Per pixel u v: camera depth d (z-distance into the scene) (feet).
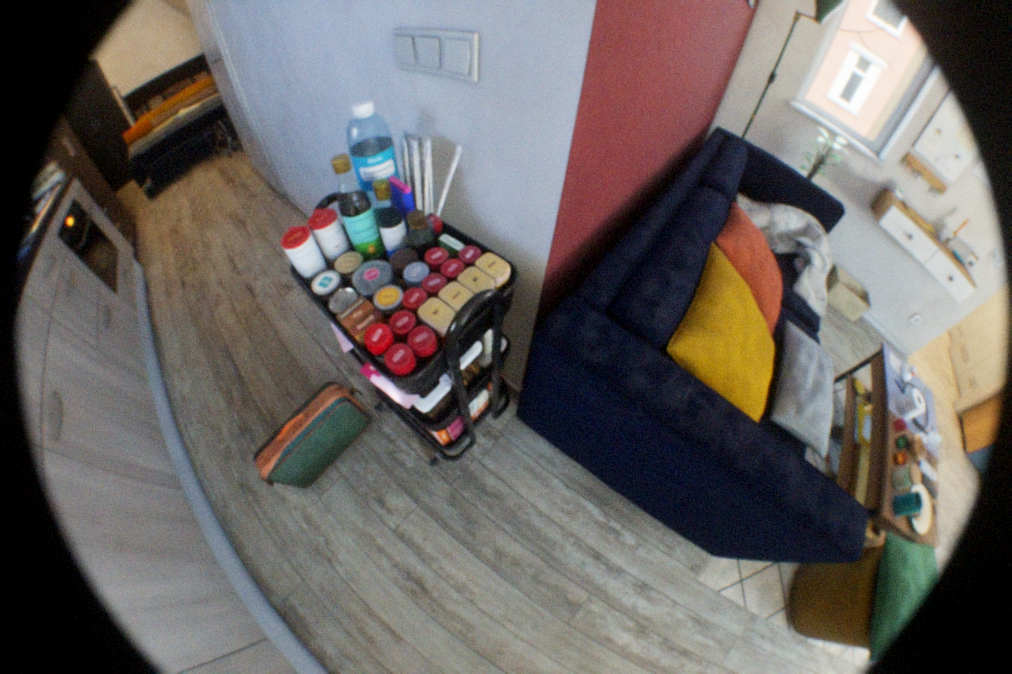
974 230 2.248
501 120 1.496
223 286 4.662
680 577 2.738
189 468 2.838
